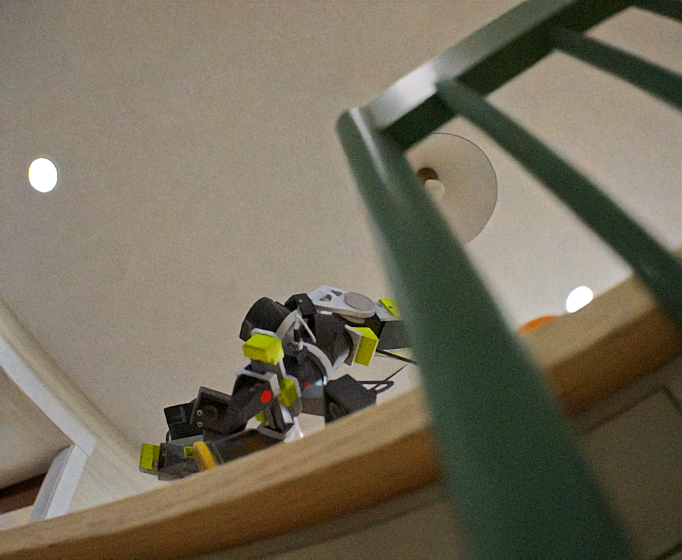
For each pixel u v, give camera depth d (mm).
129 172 1756
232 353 2155
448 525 208
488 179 1341
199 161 1754
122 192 1792
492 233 1929
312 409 502
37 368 2025
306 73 1622
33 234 1849
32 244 1870
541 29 213
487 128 181
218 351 2148
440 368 110
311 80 1635
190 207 1835
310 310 581
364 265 1976
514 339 111
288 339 558
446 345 113
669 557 134
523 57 220
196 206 1835
